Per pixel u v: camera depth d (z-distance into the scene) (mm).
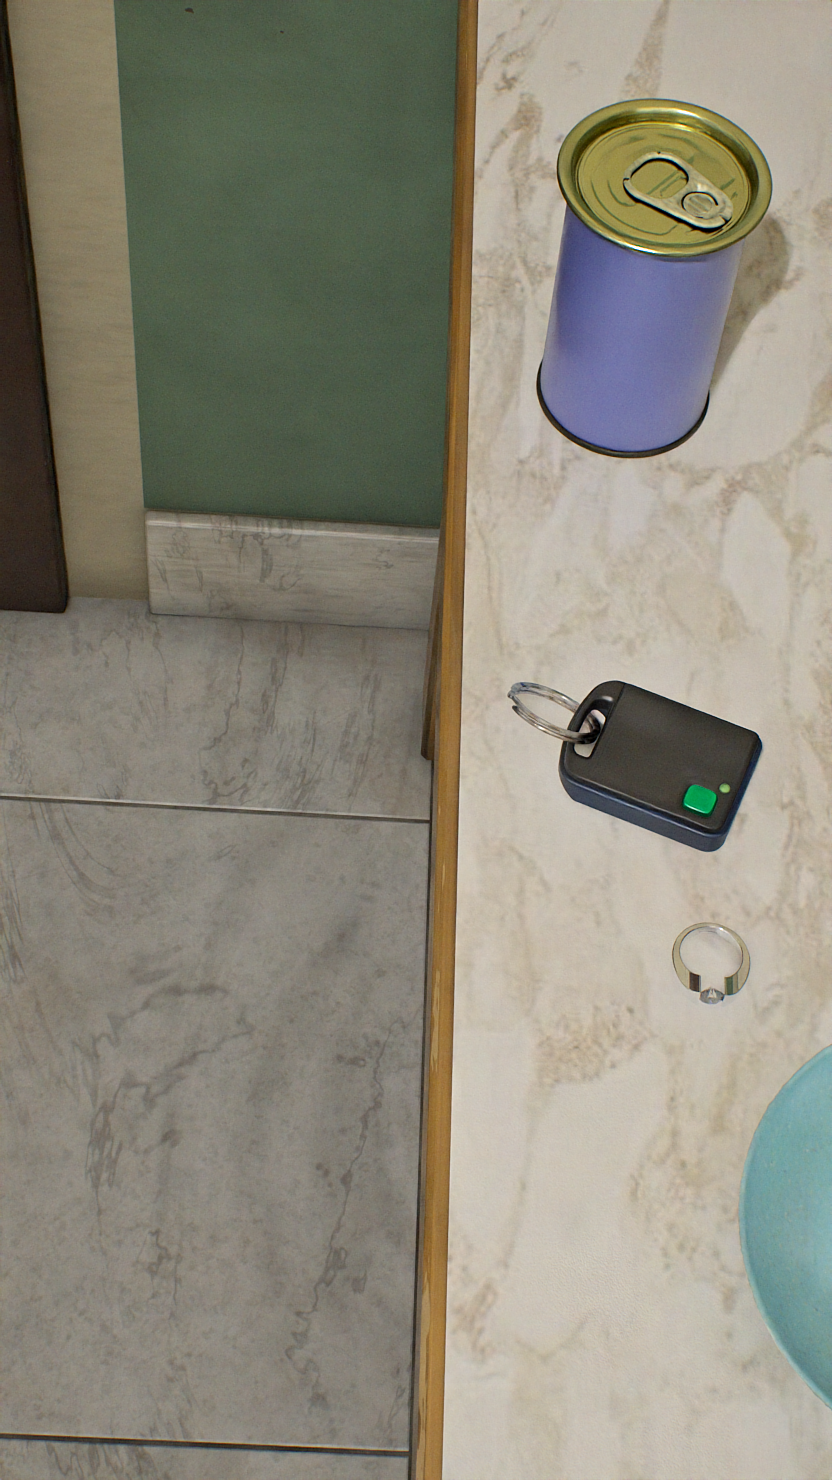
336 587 1563
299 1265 1359
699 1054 626
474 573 705
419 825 1521
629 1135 612
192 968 1456
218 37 1199
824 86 829
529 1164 606
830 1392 561
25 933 1461
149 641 1584
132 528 1536
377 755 1548
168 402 1432
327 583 1560
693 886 653
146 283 1348
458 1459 565
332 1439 1307
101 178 1282
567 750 660
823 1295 588
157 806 1517
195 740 1545
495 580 705
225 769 1534
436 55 1205
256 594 1572
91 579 1583
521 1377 576
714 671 692
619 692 672
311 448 1464
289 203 1293
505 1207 599
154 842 1502
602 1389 576
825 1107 606
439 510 1512
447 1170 605
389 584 1559
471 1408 571
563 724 679
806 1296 584
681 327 687
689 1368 580
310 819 1518
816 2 853
